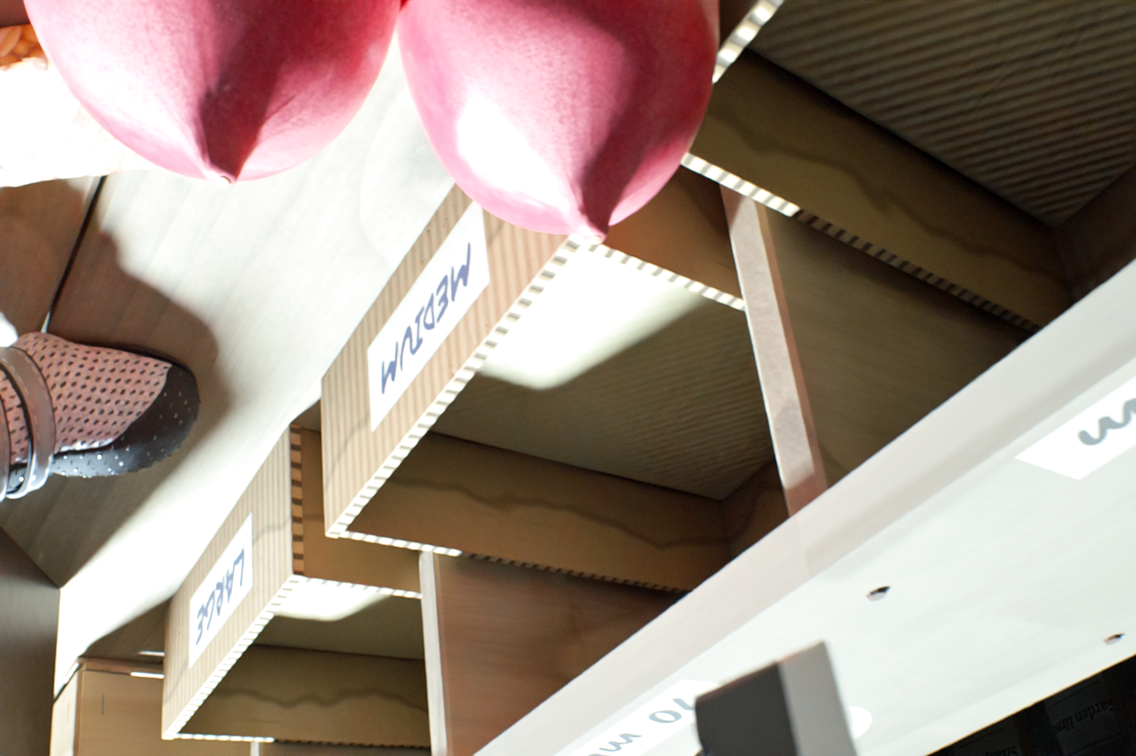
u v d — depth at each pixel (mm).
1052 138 418
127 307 431
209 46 214
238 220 405
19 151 342
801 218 353
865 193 381
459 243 398
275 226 411
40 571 573
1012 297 424
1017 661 411
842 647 363
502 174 259
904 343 382
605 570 542
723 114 341
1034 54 382
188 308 438
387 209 414
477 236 388
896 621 353
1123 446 279
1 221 385
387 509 477
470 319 384
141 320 438
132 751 655
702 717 106
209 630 562
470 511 505
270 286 436
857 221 369
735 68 357
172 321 442
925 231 398
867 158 392
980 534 309
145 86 219
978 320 425
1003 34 372
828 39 360
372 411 438
